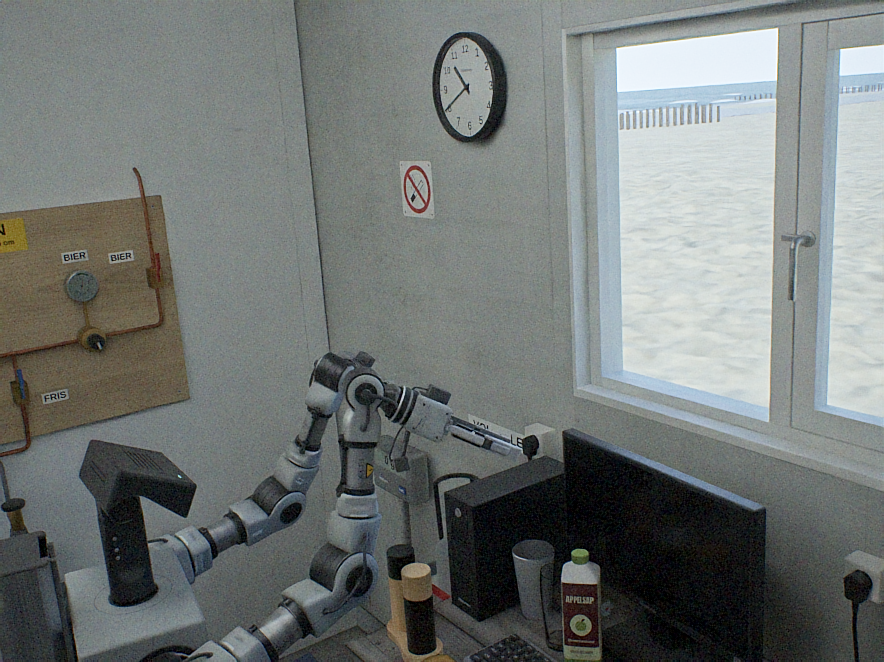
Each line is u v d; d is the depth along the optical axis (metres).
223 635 2.980
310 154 2.880
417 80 2.323
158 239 2.625
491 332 2.276
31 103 2.391
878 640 1.544
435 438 1.472
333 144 2.746
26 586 1.362
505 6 1.996
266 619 1.429
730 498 1.497
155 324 2.630
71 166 2.473
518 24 1.973
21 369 2.396
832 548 1.583
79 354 2.550
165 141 2.609
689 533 1.584
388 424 2.810
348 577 1.462
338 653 3.127
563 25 1.864
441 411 1.468
